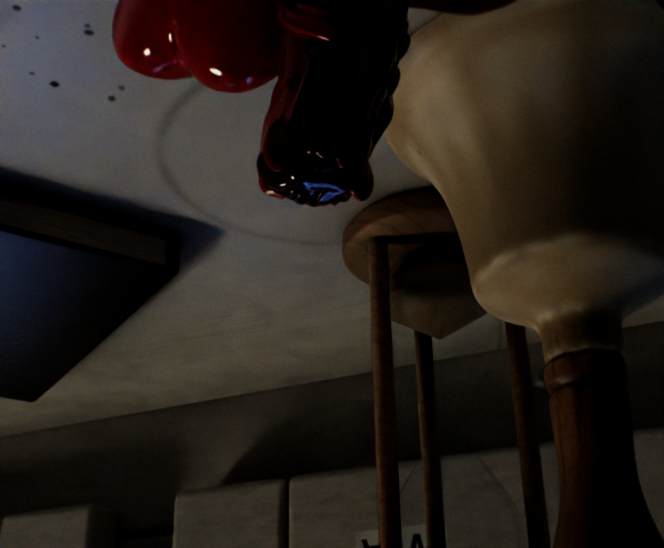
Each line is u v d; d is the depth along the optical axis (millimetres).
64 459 461
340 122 138
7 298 299
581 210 191
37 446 472
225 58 154
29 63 219
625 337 367
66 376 403
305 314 348
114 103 233
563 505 186
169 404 437
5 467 475
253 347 376
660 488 319
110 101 232
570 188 193
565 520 183
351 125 139
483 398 382
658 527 314
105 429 458
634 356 363
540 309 201
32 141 247
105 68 221
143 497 433
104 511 421
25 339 329
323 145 138
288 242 298
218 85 158
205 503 392
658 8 197
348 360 391
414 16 207
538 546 240
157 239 289
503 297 205
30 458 471
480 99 204
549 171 196
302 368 398
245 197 274
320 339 370
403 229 272
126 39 165
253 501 383
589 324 196
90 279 288
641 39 198
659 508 317
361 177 144
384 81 143
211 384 414
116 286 293
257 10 153
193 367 395
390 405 252
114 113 237
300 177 140
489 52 201
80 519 415
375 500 361
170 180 265
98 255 274
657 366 358
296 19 146
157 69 166
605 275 194
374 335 262
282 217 284
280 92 144
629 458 187
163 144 249
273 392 426
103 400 431
